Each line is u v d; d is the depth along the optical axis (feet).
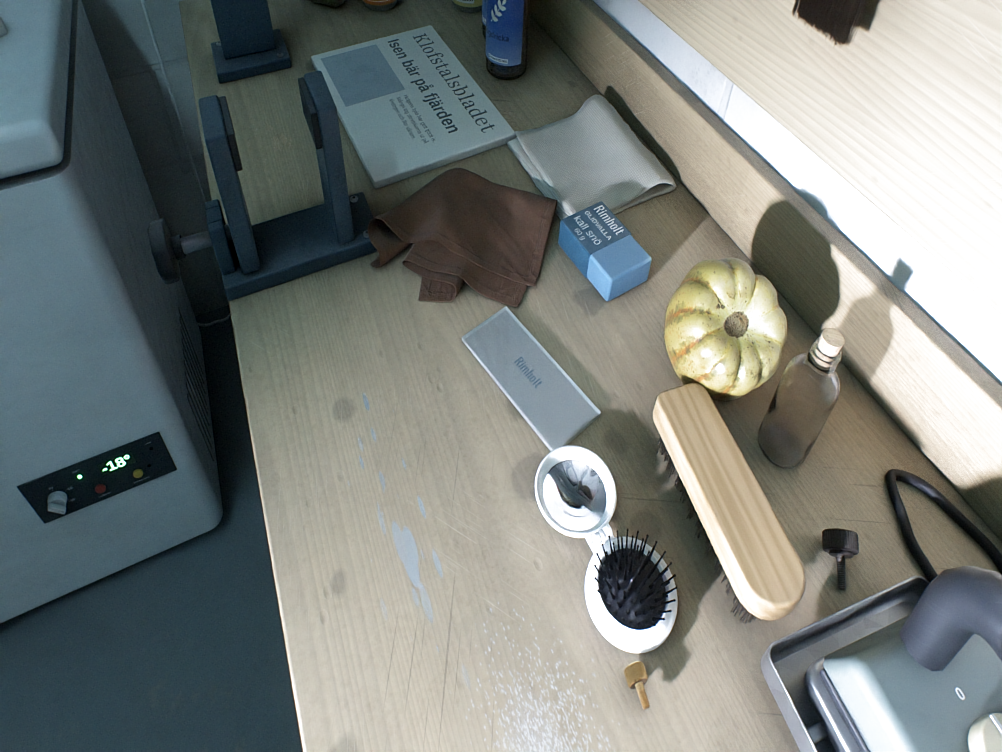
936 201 1.470
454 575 1.413
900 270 1.641
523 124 2.522
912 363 1.594
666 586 1.355
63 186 2.859
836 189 1.768
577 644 1.329
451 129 2.435
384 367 1.766
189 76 4.819
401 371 1.759
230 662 4.165
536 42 2.943
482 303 1.922
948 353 1.510
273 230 2.035
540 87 2.698
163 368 3.793
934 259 1.550
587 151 2.366
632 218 2.179
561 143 2.390
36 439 3.511
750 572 1.285
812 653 1.281
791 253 1.886
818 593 1.402
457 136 2.407
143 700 4.021
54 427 3.520
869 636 1.201
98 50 4.129
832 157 1.707
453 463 1.585
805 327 1.885
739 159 2.000
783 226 1.891
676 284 1.986
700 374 1.562
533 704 1.258
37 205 2.843
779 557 1.305
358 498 1.523
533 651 1.319
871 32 1.526
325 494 1.528
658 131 2.359
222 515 4.790
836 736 1.140
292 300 1.916
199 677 4.107
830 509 1.526
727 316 1.551
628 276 1.914
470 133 2.421
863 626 1.315
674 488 1.553
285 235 2.021
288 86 2.667
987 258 1.393
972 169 1.381
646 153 2.312
